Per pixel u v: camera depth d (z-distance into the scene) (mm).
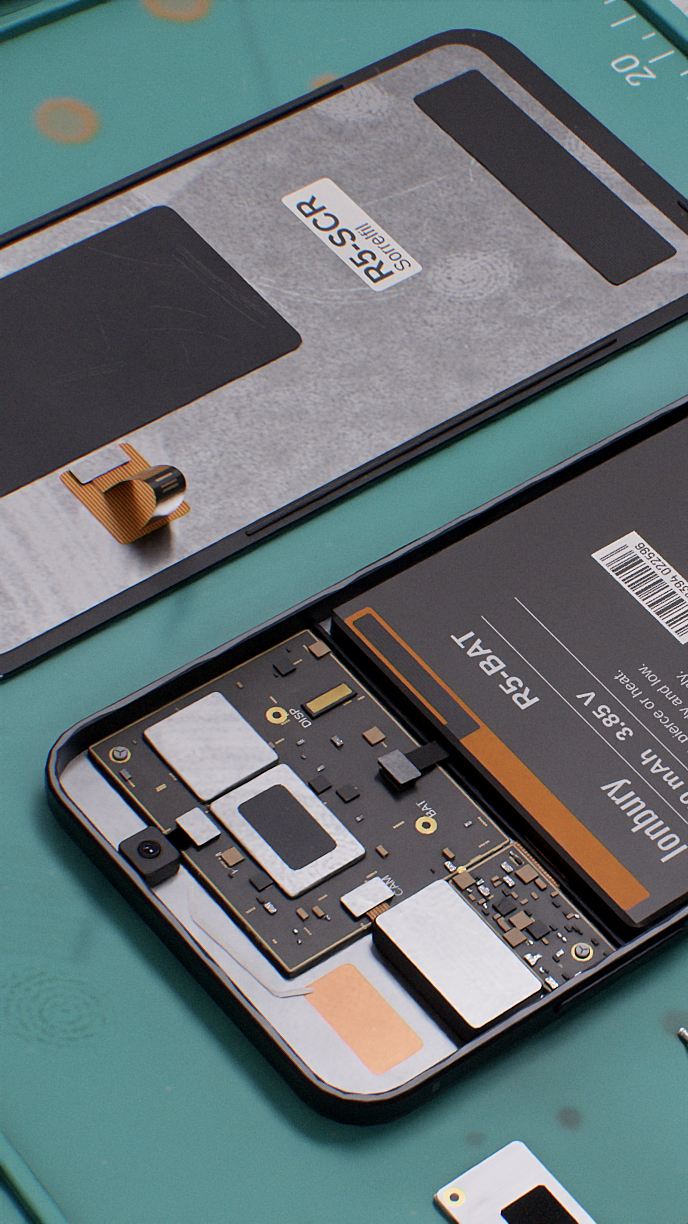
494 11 579
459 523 500
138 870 458
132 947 457
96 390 514
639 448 514
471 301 534
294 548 502
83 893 462
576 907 465
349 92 560
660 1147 447
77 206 537
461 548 498
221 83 561
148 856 460
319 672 485
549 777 474
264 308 528
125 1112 442
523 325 532
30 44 562
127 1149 439
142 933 459
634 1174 444
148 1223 433
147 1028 450
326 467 510
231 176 545
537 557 498
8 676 481
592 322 534
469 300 534
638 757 478
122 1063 446
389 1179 440
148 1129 441
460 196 548
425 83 564
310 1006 452
